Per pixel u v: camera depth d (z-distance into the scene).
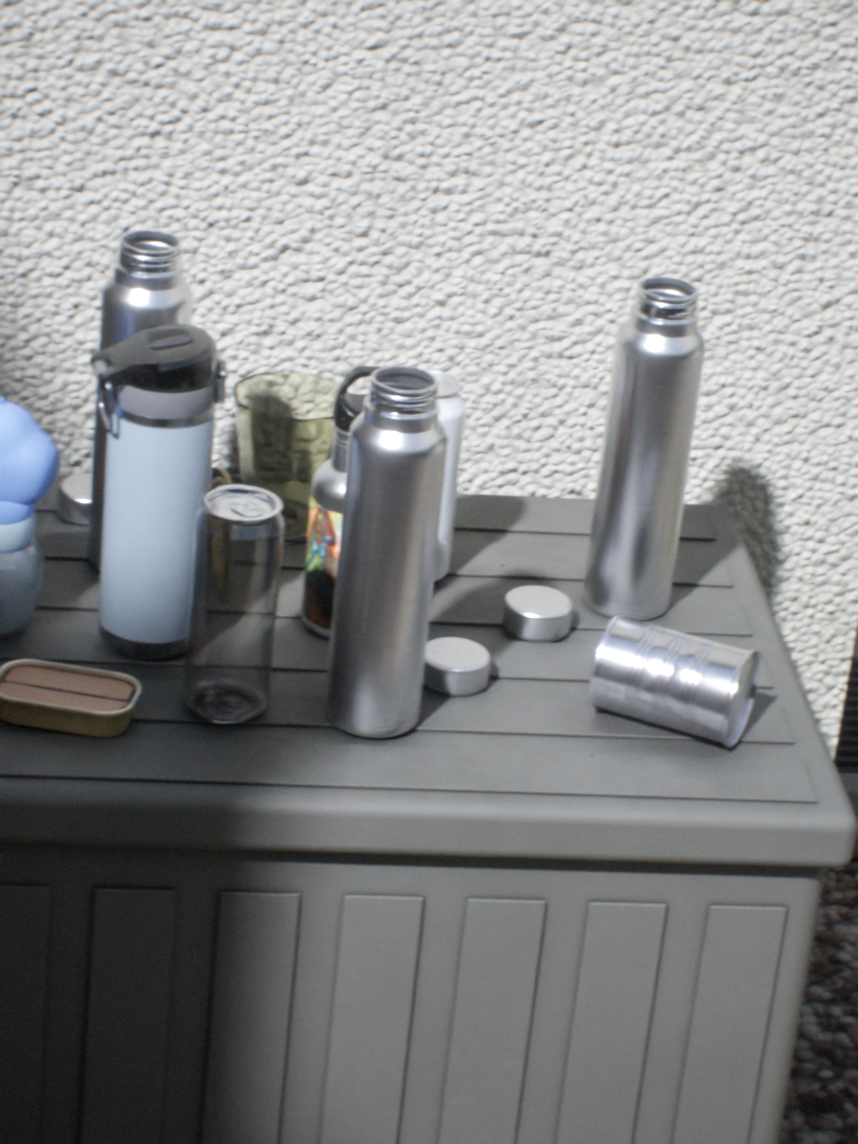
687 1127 2.520
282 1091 2.467
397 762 2.390
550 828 2.362
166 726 2.411
